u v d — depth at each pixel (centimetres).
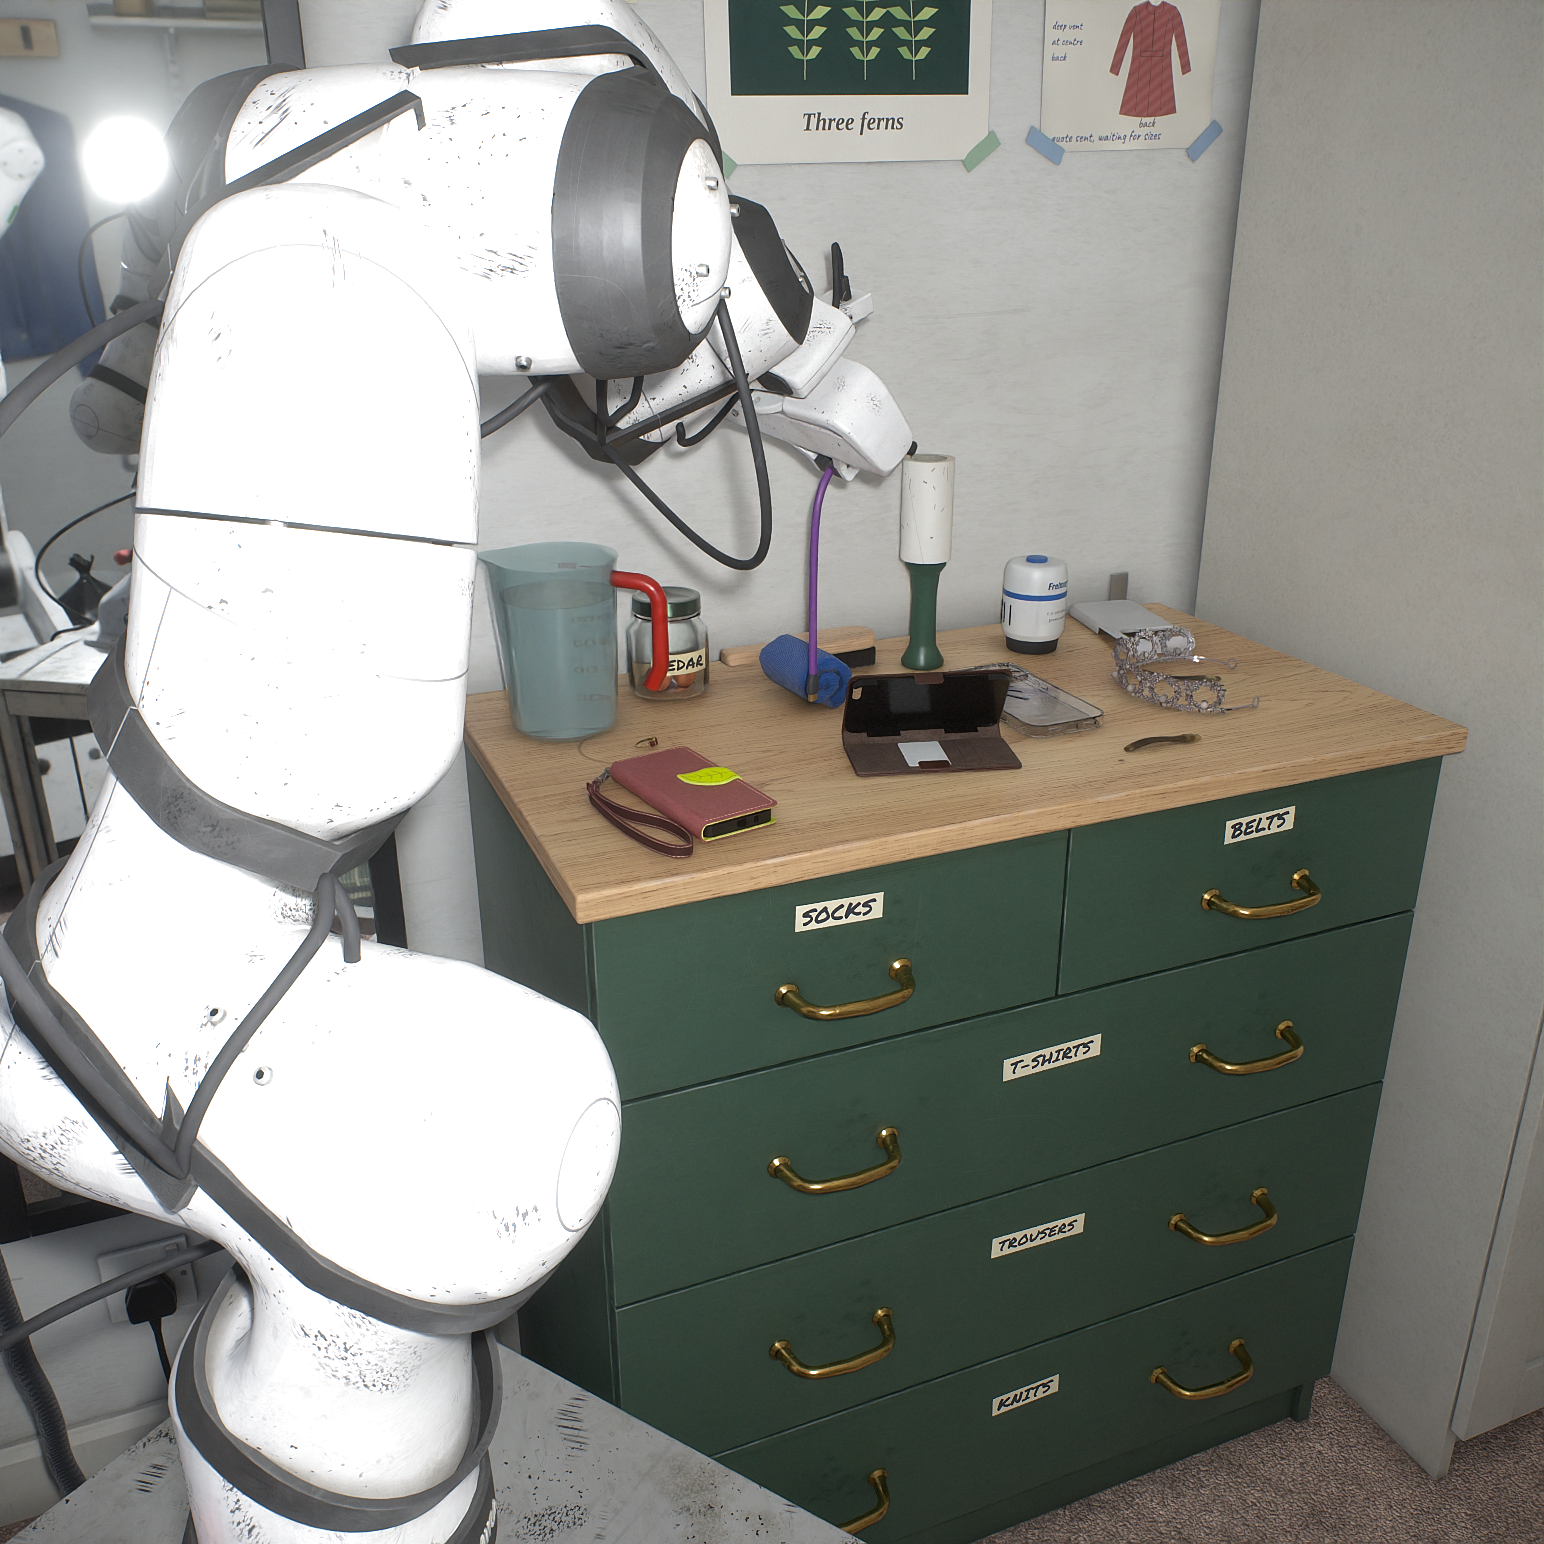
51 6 110.0
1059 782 120.2
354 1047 44.8
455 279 47.1
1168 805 120.5
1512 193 125.6
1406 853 136.0
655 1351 121.0
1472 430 133.2
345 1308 46.1
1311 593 155.4
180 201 50.5
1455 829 142.2
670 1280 118.9
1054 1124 130.1
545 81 51.5
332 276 43.6
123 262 117.7
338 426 43.7
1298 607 157.6
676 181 50.0
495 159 49.6
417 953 49.6
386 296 44.4
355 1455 51.1
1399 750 129.0
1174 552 171.7
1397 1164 156.6
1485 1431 155.2
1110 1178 135.7
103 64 112.5
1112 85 147.6
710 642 152.0
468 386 47.6
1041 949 122.2
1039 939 121.7
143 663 45.3
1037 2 141.6
